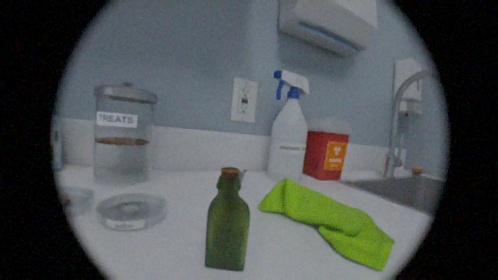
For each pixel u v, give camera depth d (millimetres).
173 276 116
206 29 416
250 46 461
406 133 787
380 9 652
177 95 409
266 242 174
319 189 371
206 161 431
